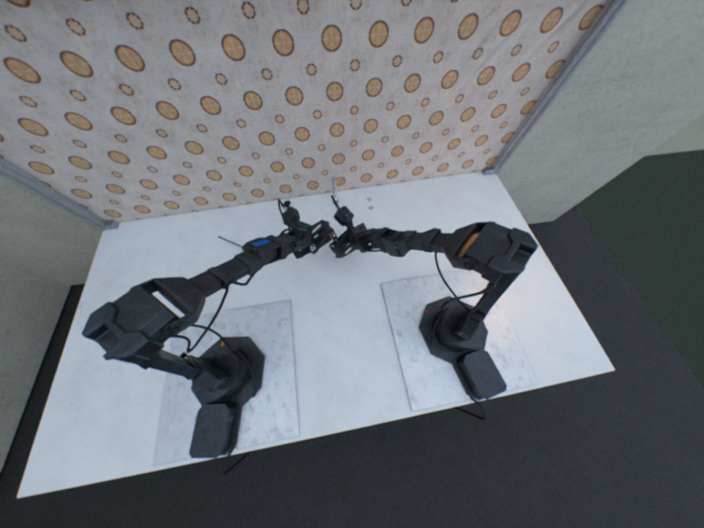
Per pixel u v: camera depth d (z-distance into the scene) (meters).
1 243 1.067
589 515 1.047
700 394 1.253
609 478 1.104
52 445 0.601
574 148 1.066
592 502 1.067
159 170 0.734
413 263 0.827
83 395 0.651
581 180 1.311
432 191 0.971
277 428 0.610
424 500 1.076
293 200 0.954
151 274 0.813
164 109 0.581
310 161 0.809
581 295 1.503
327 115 0.672
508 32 0.562
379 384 0.662
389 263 0.827
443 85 0.652
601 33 0.572
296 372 0.676
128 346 0.288
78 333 0.726
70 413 0.632
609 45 0.685
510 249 0.353
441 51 0.575
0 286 1.204
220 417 0.576
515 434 1.184
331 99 0.633
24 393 1.237
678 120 0.999
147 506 1.069
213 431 0.563
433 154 0.881
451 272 0.802
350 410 0.635
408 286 0.780
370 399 0.646
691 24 0.662
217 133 0.661
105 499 1.079
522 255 0.363
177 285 0.364
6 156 0.610
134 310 0.318
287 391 0.647
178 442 0.597
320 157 0.802
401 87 0.637
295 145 0.742
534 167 1.148
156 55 0.486
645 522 1.034
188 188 0.819
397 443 1.171
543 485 1.095
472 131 0.815
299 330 0.728
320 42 0.517
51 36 0.433
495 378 0.611
